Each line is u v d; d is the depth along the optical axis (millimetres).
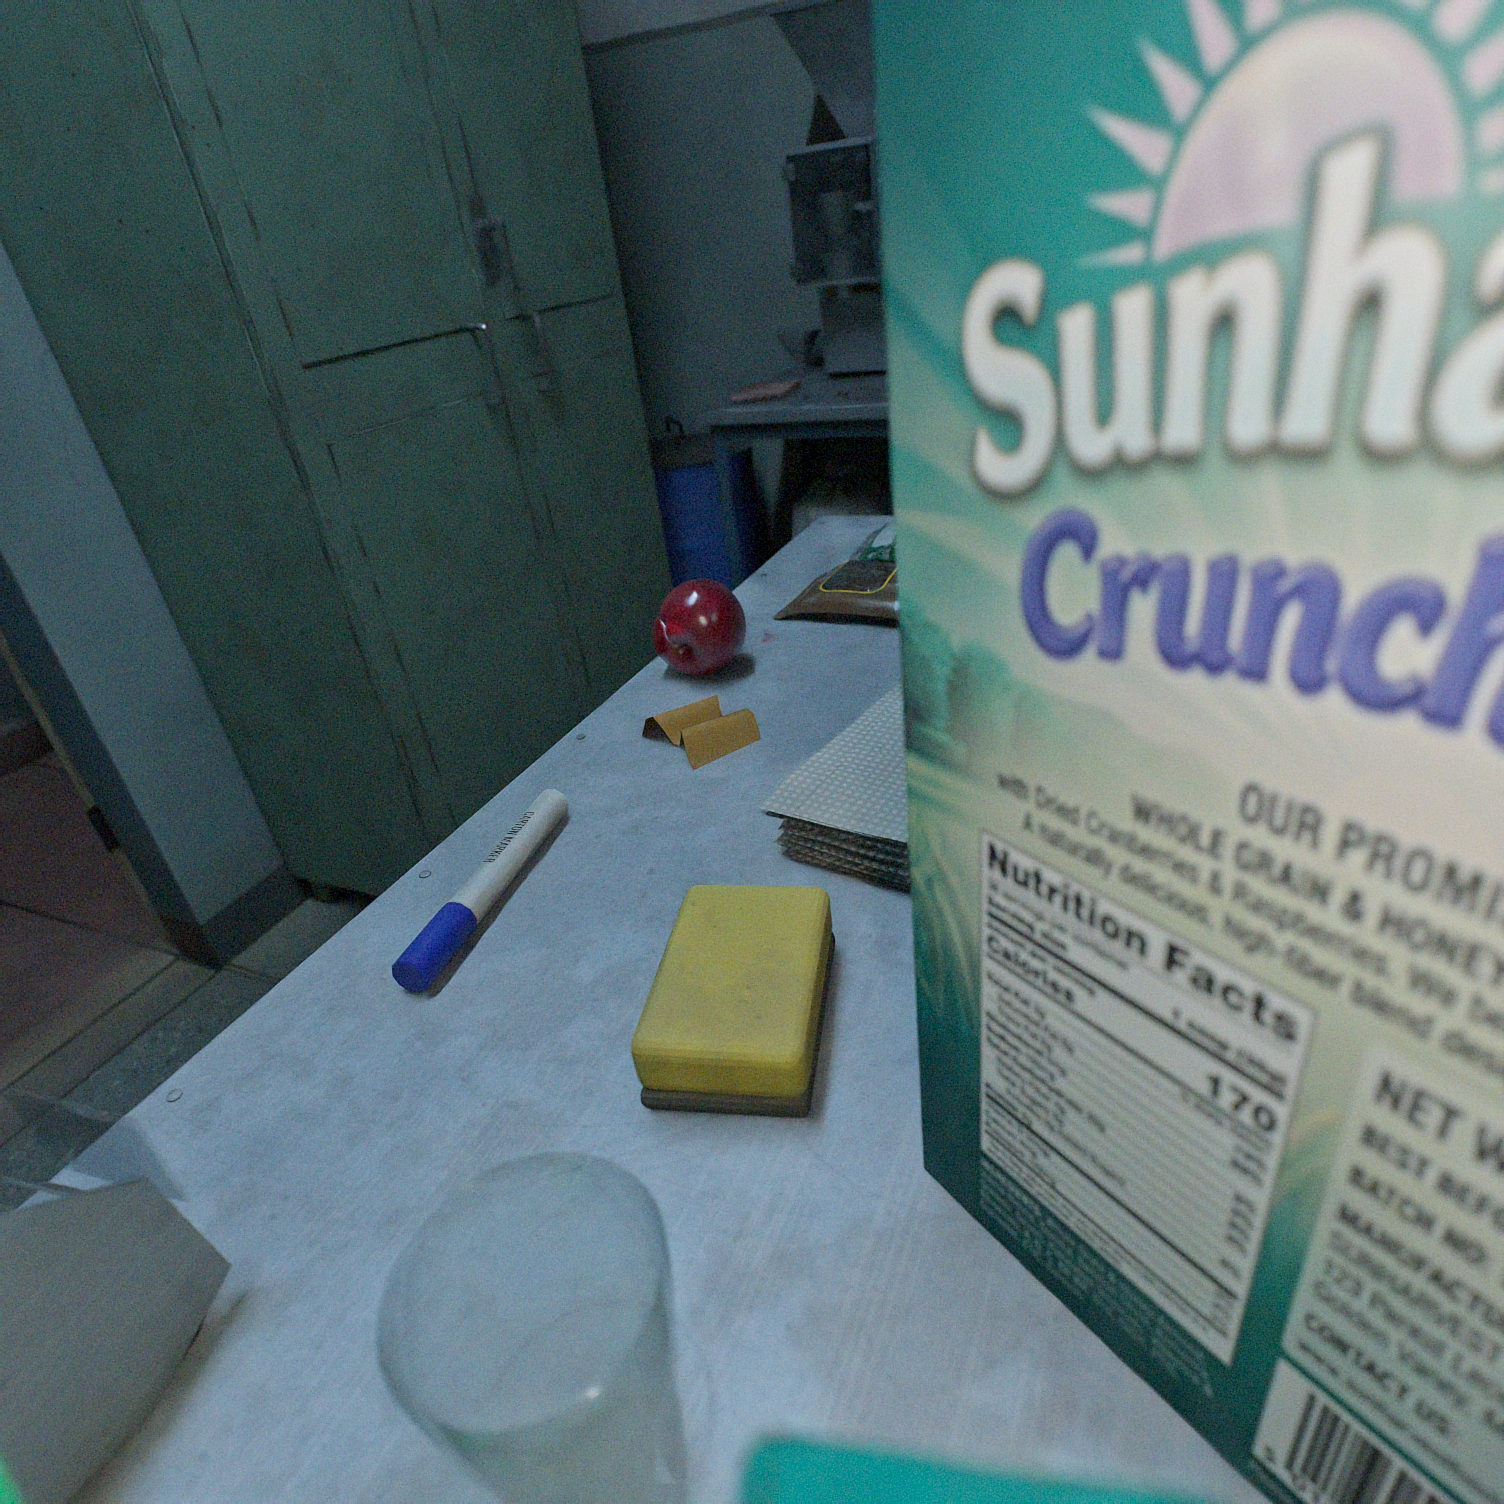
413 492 1462
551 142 1663
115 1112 1461
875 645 646
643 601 2109
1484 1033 131
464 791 1642
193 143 1102
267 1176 323
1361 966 143
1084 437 148
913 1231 278
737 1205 292
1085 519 153
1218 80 114
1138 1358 234
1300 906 147
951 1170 278
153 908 1777
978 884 214
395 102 1351
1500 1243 141
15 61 1140
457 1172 315
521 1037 365
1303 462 122
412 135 1385
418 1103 343
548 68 1635
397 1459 242
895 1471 76
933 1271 267
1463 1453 161
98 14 1062
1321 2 103
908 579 195
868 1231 280
